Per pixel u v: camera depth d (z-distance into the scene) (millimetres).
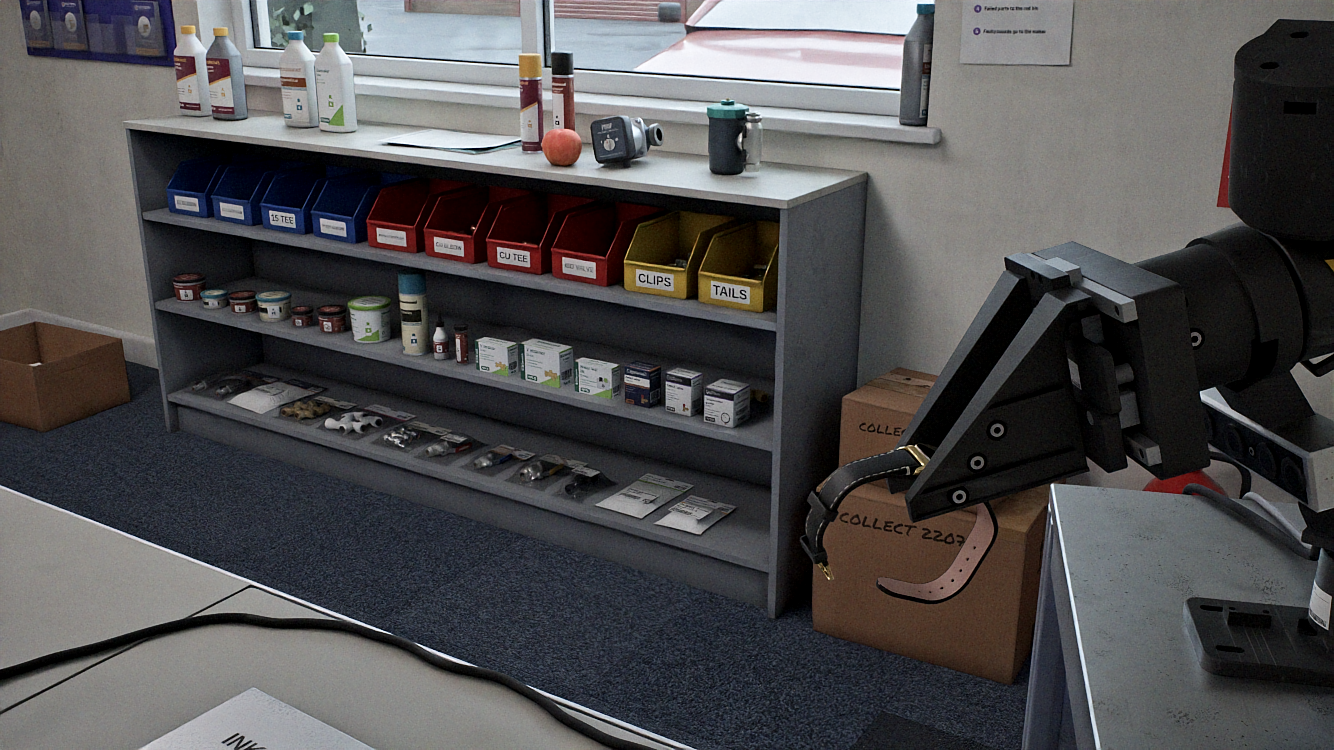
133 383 3997
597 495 2913
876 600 2473
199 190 3455
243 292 3379
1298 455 478
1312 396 2279
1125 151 2335
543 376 2822
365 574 2794
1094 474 2539
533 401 3286
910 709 2308
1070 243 532
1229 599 805
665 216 2734
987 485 492
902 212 2604
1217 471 2406
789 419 2500
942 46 2463
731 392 2561
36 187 4244
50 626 732
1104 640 757
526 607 2658
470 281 3288
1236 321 472
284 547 2918
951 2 2430
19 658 700
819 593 2534
